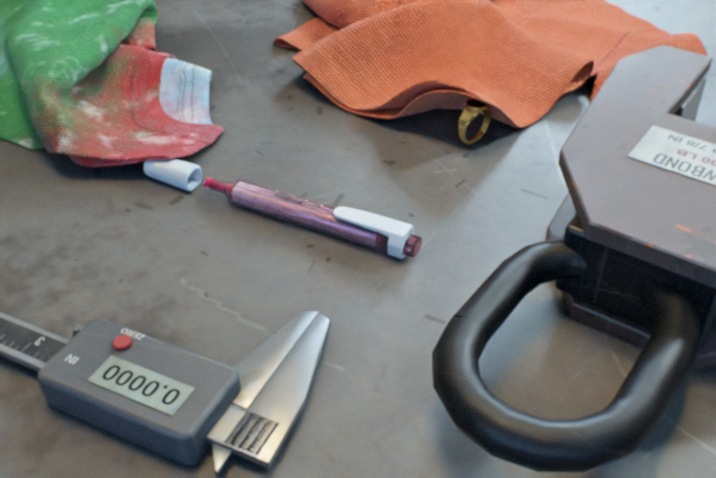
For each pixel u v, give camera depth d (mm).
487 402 237
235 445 256
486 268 335
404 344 301
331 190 383
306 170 397
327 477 254
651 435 265
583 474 253
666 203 289
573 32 512
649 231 276
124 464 259
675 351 253
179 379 267
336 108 447
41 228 362
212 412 258
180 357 275
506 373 288
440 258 341
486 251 344
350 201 375
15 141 421
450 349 256
